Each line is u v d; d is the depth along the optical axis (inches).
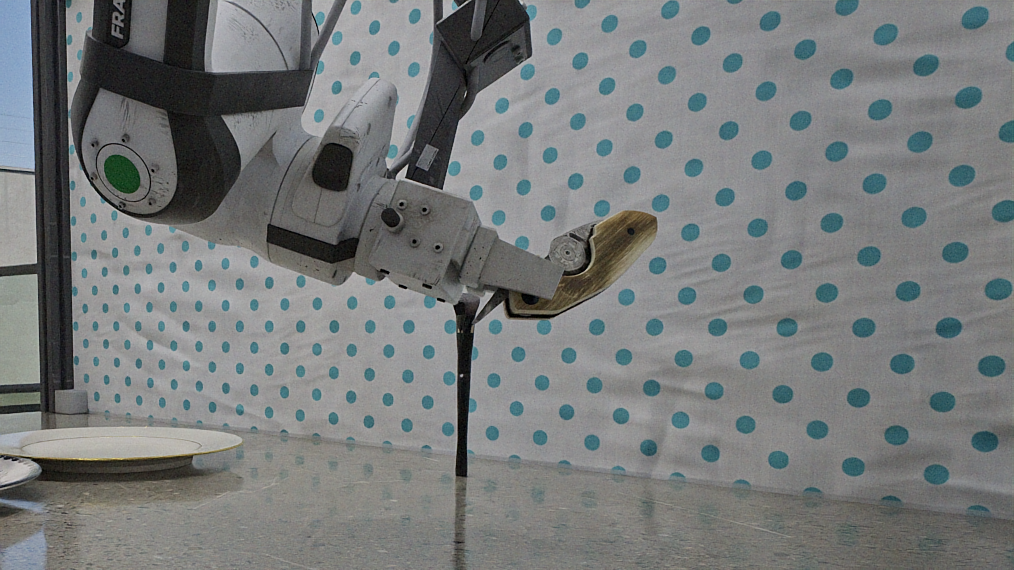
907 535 26.47
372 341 45.14
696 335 34.46
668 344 35.20
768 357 32.80
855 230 30.64
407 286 27.07
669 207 34.78
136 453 41.24
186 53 19.92
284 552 24.99
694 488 33.88
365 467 39.12
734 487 33.94
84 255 61.48
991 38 27.80
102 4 20.04
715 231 33.70
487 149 39.93
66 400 61.67
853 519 28.58
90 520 29.13
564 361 38.22
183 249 54.43
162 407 56.97
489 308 24.52
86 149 22.20
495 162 39.71
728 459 34.01
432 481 35.68
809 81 31.23
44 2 59.75
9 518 29.50
